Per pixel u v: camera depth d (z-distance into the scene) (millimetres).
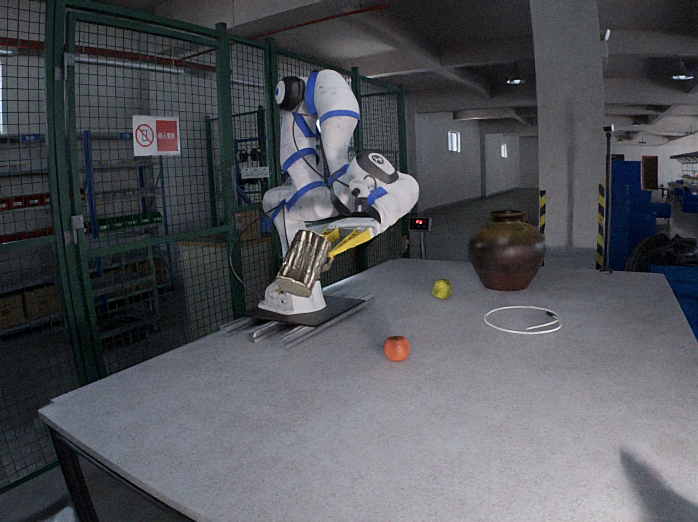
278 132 3099
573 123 3122
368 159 1056
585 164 3135
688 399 778
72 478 889
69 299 1868
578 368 992
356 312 1536
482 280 1749
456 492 621
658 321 1235
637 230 6253
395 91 4803
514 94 11388
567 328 1257
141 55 4936
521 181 30952
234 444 775
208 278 3118
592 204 3162
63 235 1823
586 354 1064
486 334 1262
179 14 4946
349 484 658
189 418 866
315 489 649
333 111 1156
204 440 787
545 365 1028
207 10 4725
